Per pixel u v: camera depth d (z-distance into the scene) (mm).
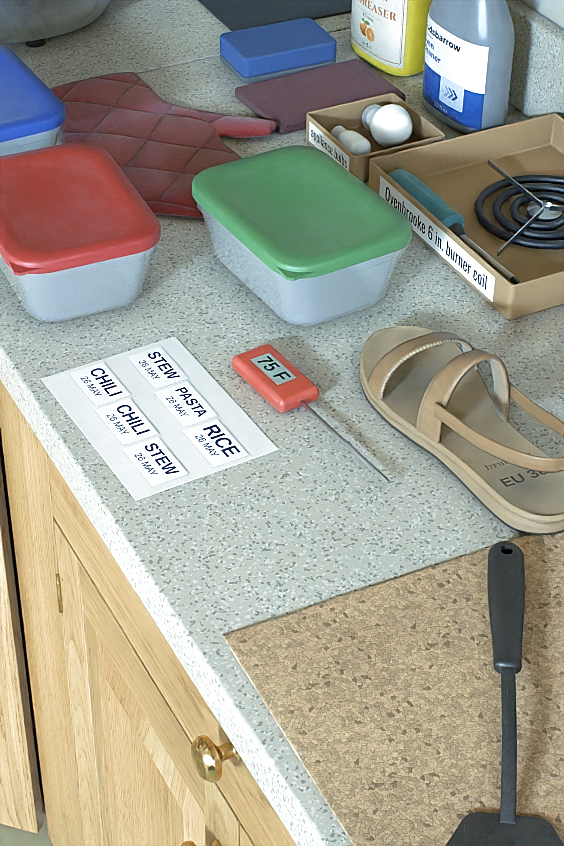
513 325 1378
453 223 1457
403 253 1465
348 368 1327
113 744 1527
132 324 1373
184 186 1527
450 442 1225
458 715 1033
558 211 1514
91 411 1278
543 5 1626
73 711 1640
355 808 975
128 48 1787
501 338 1363
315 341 1357
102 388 1301
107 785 1628
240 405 1287
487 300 1404
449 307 1398
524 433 1263
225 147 1603
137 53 1778
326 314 1388
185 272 1437
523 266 1447
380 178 1516
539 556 1150
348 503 1196
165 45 1794
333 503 1196
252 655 1072
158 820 1451
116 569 1339
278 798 1006
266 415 1277
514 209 1505
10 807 1942
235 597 1118
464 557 1148
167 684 1296
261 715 1035
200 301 1401
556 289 1388
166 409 1281
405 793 984
